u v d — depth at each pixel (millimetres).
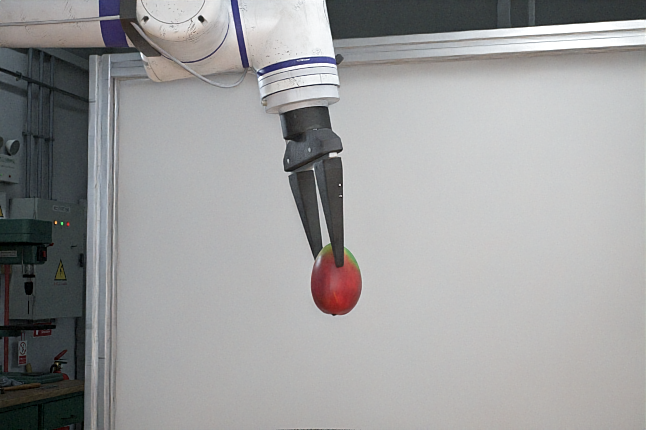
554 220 1613
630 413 1566
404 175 1682
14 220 4823
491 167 1645
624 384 1571
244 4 1255
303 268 1719
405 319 1668
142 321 1792
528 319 1615
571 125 1615
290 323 1720
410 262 1671
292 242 1727
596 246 1594
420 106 1682
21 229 4811
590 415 1581
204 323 1761
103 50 6656
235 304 1748
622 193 1588
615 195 1591
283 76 1252
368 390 1677
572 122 1615
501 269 1631
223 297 1754
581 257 1599
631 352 1571
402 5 6312
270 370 1724
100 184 1787
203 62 1242
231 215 1759
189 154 1787
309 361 1707
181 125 1795
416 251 1669
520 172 1632
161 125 1805
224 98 1776
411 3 6298
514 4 6141
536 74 1635
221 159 1771
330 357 1697
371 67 1708
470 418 1630
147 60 1259
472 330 1638
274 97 1264
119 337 1802
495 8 6168
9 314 5502
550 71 1629
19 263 4948
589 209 1600
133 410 1787
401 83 1693
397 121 1691
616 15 5990
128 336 1798
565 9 6065
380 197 1691
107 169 1784
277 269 1731
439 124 1672
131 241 1807
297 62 1250
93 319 1775
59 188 6076
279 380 1719
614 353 1577
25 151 5716
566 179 1612
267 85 1267
